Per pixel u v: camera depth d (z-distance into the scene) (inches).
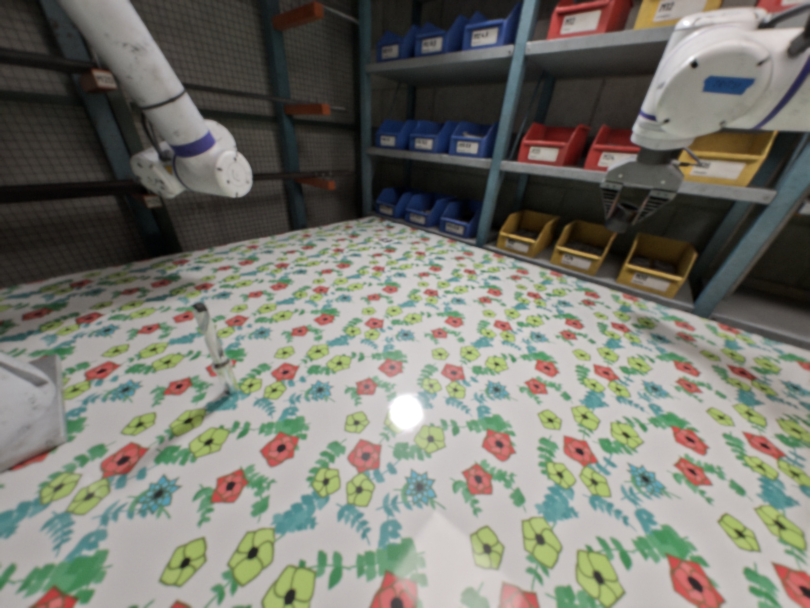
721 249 36.99
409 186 67.64
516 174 53.17
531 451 14.30
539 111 44.40
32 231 40.40
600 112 42.22
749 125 13.96
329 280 29.51
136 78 17.82
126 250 49.10
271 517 11.16
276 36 48.75
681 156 27.94
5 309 21.73
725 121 13.60
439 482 12.72
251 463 12.92
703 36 14.12
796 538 11.57
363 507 11.67
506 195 55.81
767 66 11.81
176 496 11.57
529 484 12.88
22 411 12.90
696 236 40.35
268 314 23.41
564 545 10.95
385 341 21.28
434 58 39.33
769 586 10.19
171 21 42.93
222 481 12.18
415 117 62.48
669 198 21.52
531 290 30.44
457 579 9.91
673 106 13.97
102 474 12.09
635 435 15.48
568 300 28.96
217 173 22.90
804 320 30.01
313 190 72.33
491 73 42.08
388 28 58.96
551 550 10.79
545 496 12.47
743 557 10.92
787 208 24.43
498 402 16.90
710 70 12.61
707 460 14.42
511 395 17.44
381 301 26.41
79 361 17.60
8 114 35.37
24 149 35.61
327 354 19.63
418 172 67.26
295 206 63.74
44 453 12.67
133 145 42.33
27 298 23.21
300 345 20.28
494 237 51.76
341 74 66.36
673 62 14.64
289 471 12.72
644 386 18.82
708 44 12.78
